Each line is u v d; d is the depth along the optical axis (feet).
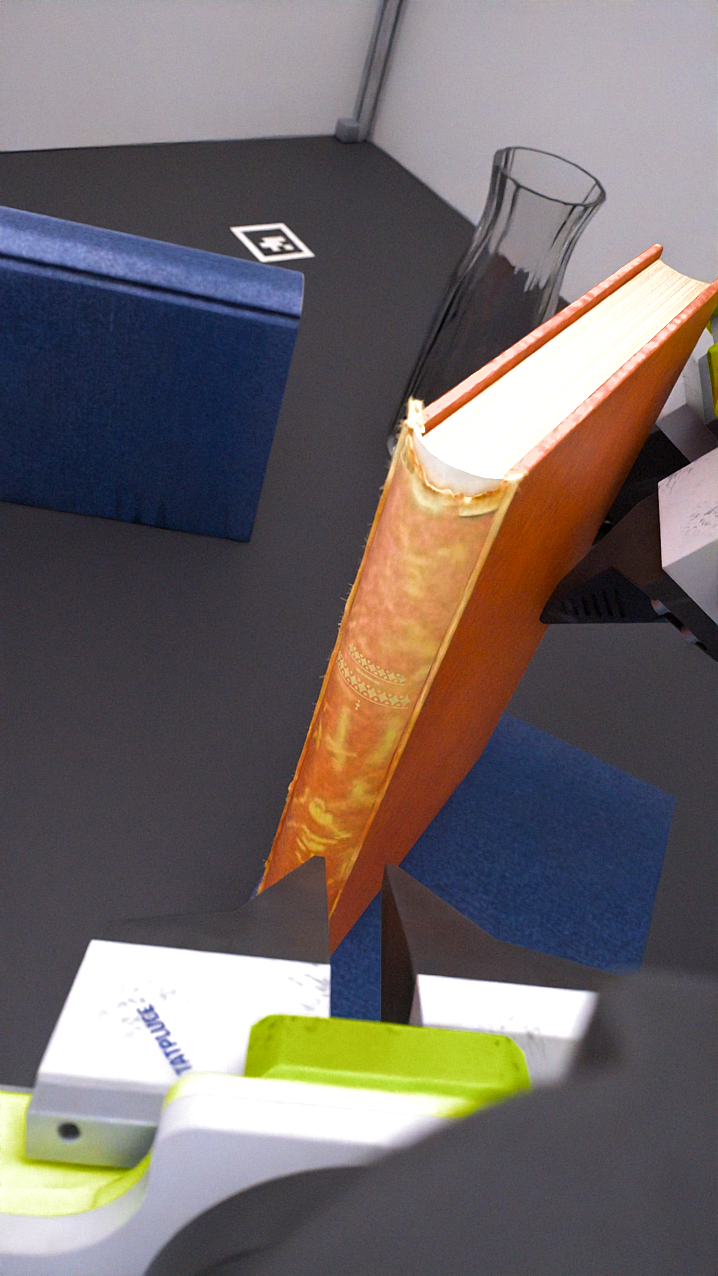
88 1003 0.442
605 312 0.765
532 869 1.415
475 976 0.512
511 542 0.635
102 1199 0.378
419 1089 0.372
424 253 2.886
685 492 0.853
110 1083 0.402
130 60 2.695
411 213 3.042
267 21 2.854
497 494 0.548
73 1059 0.409
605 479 0.875
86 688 1.588
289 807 0.829
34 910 1.330
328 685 0.719
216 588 1.802
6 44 2.473
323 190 2.997
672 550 0.816
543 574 0.863
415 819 1.070
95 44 2.606
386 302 2.642
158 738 1.559
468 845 1.415
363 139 3.305
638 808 1.537
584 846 1.464
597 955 1.349
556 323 0.705
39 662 1.598
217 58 2.845
